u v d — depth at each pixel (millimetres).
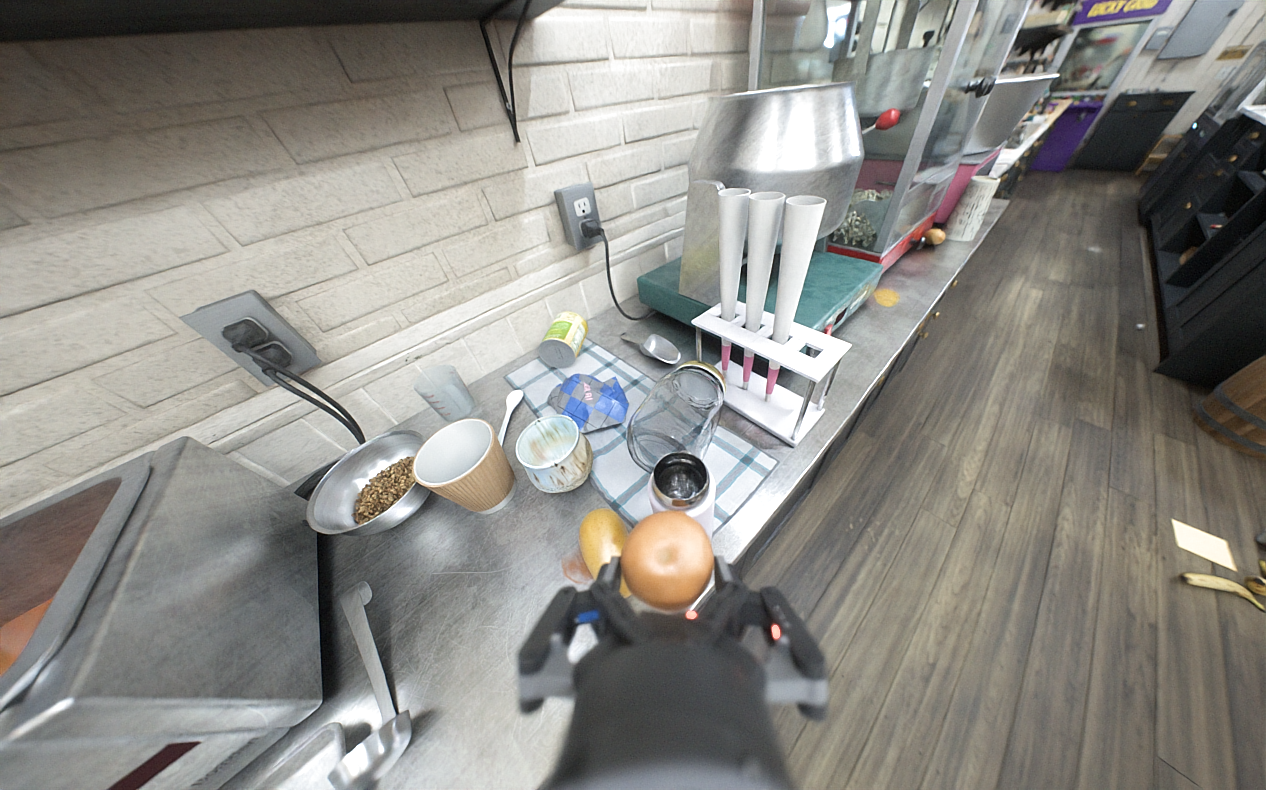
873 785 729
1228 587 874
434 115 430
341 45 346
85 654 177
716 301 585
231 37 297
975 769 724
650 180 725
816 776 752
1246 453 1172
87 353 322
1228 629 829
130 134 285
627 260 787
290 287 412
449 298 558
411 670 310
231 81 309
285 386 367
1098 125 4079
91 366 330
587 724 86
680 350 652
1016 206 3411
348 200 413
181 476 296
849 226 751
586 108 561
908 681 856
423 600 358
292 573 344
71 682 167
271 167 355
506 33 439
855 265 666
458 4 345
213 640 238
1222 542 976
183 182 318
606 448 492
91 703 168
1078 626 885
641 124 643
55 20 216
